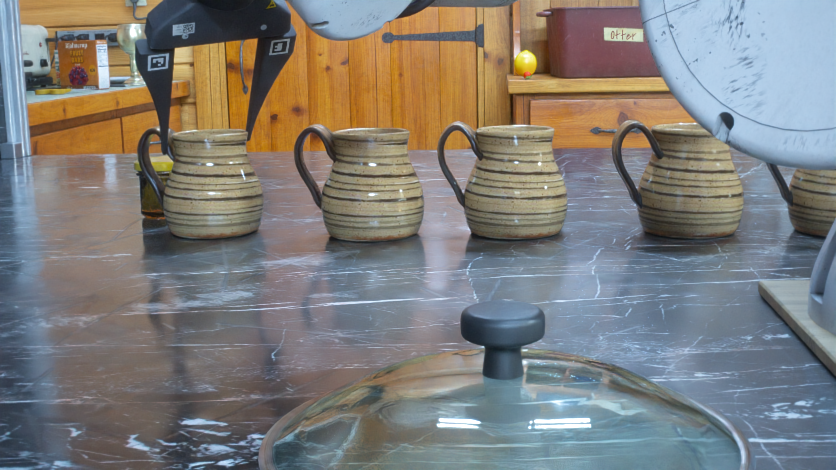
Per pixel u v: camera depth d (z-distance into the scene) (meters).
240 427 0.506
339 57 3.276
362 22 0.706
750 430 0.486
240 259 0.900
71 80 2.828
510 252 0.904
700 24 0.425
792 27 0.398
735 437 0.466
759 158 0.420
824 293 0.614
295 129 3.331
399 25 3.243
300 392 0.555
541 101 2.760
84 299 0.769
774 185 1.262
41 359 0.623
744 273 0.804
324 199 0.977
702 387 0.548
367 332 0.667
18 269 0.879
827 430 0.483
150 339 0.661
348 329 0.675
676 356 0.602
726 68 0.420
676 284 0.775
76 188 1.377
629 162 1.518
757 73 0.411
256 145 3.350
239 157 1.004
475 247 0.929
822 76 0.392
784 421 0.496
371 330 0.671
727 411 0.512
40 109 2.234
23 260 0.916
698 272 0.812
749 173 1.374
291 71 3.296
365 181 0.951
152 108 3.081
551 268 0.838
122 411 0.531
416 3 0.745
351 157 0.959
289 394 0.553
